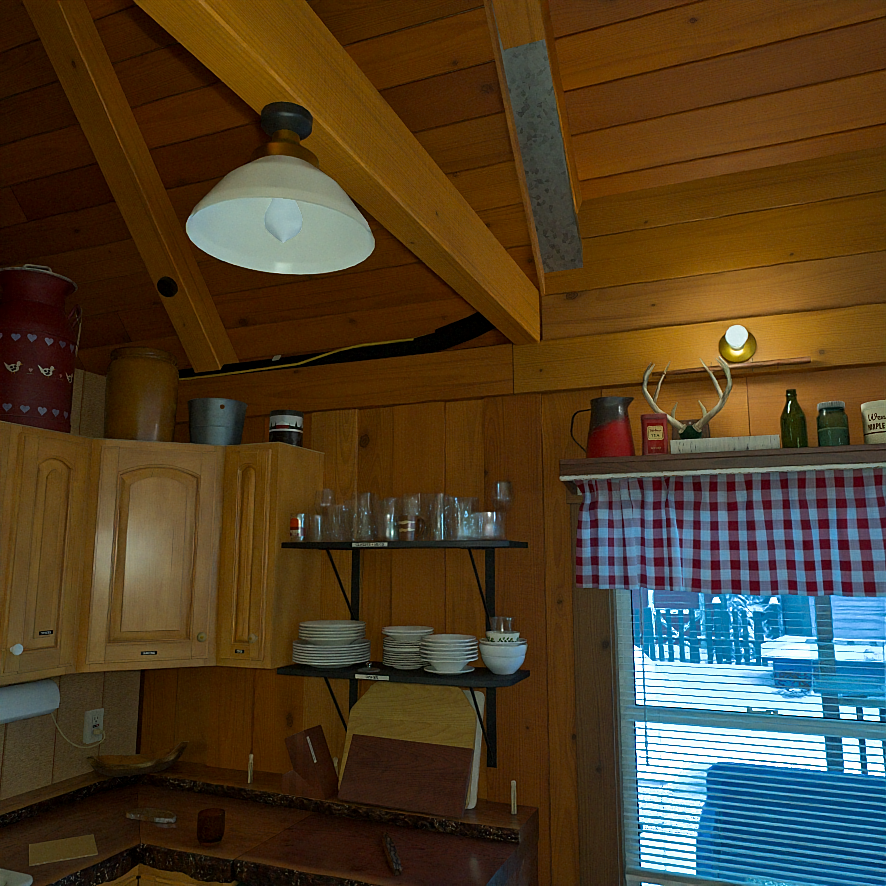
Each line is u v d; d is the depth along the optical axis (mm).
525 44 2281
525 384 2592
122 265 3126
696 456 2211
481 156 2467
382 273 2803
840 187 2331
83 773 2773
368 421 2858
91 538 2481
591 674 2395
